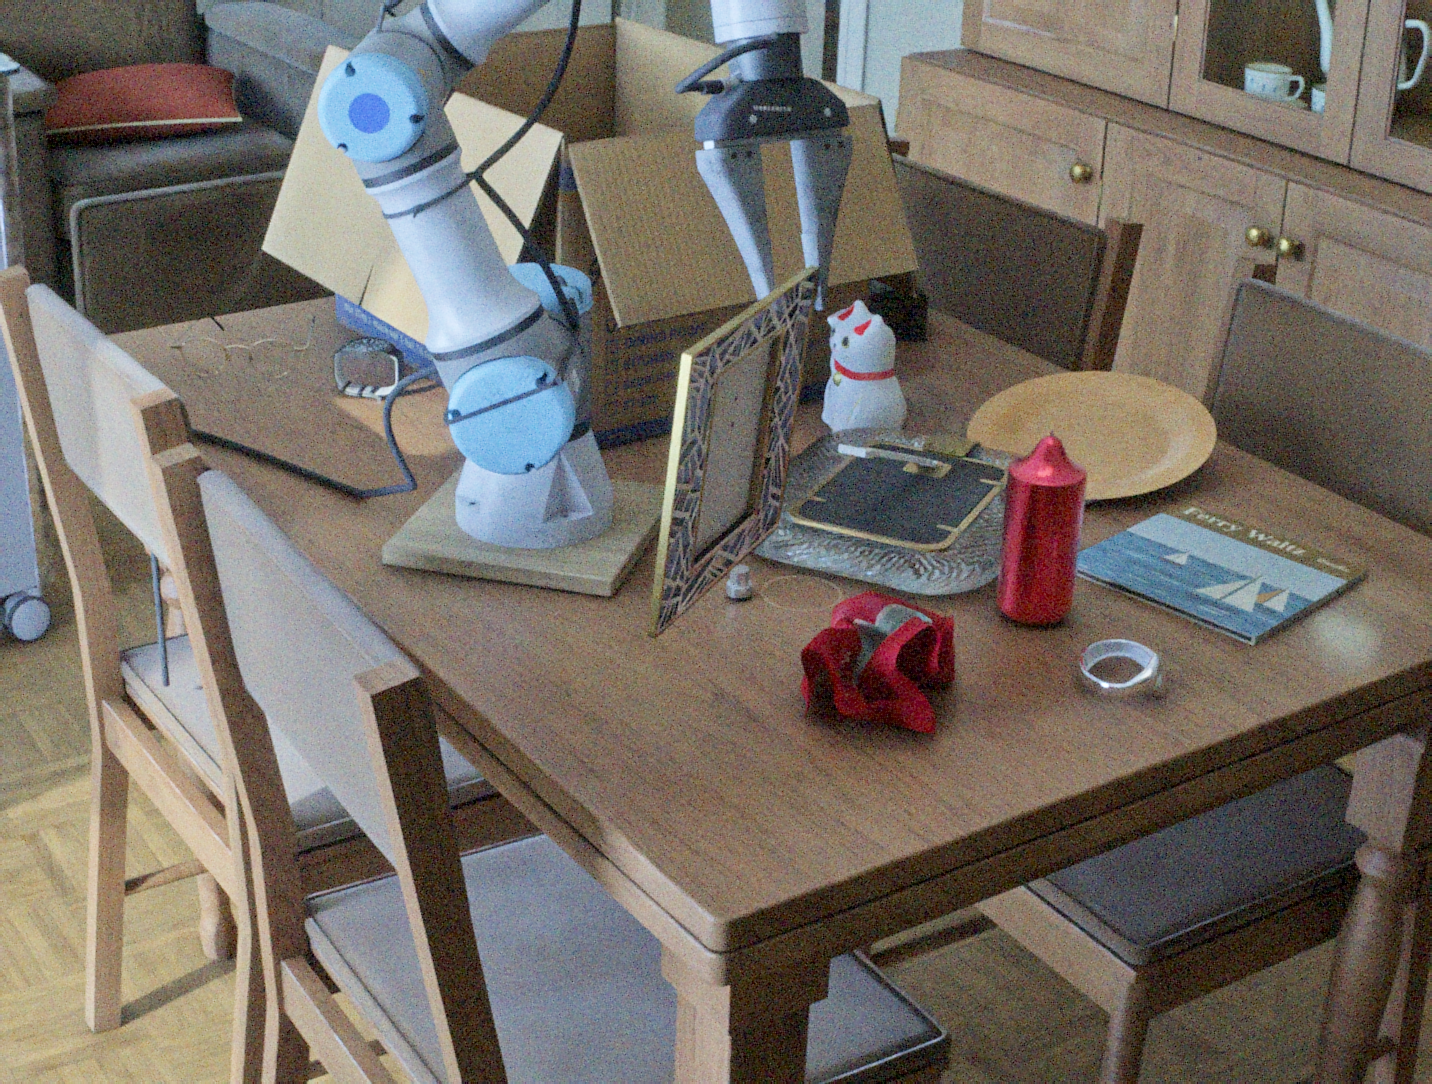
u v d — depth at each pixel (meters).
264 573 1.432
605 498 1.713
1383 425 1.942
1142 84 3.547
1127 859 1.871
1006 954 2.500
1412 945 2.001
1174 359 3.438
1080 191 3.533
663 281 1.813
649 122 2.277
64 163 3.894
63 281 3.890
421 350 2.071
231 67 4.380
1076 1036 2.358
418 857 1.293
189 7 4.405
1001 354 2.199
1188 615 1.653
